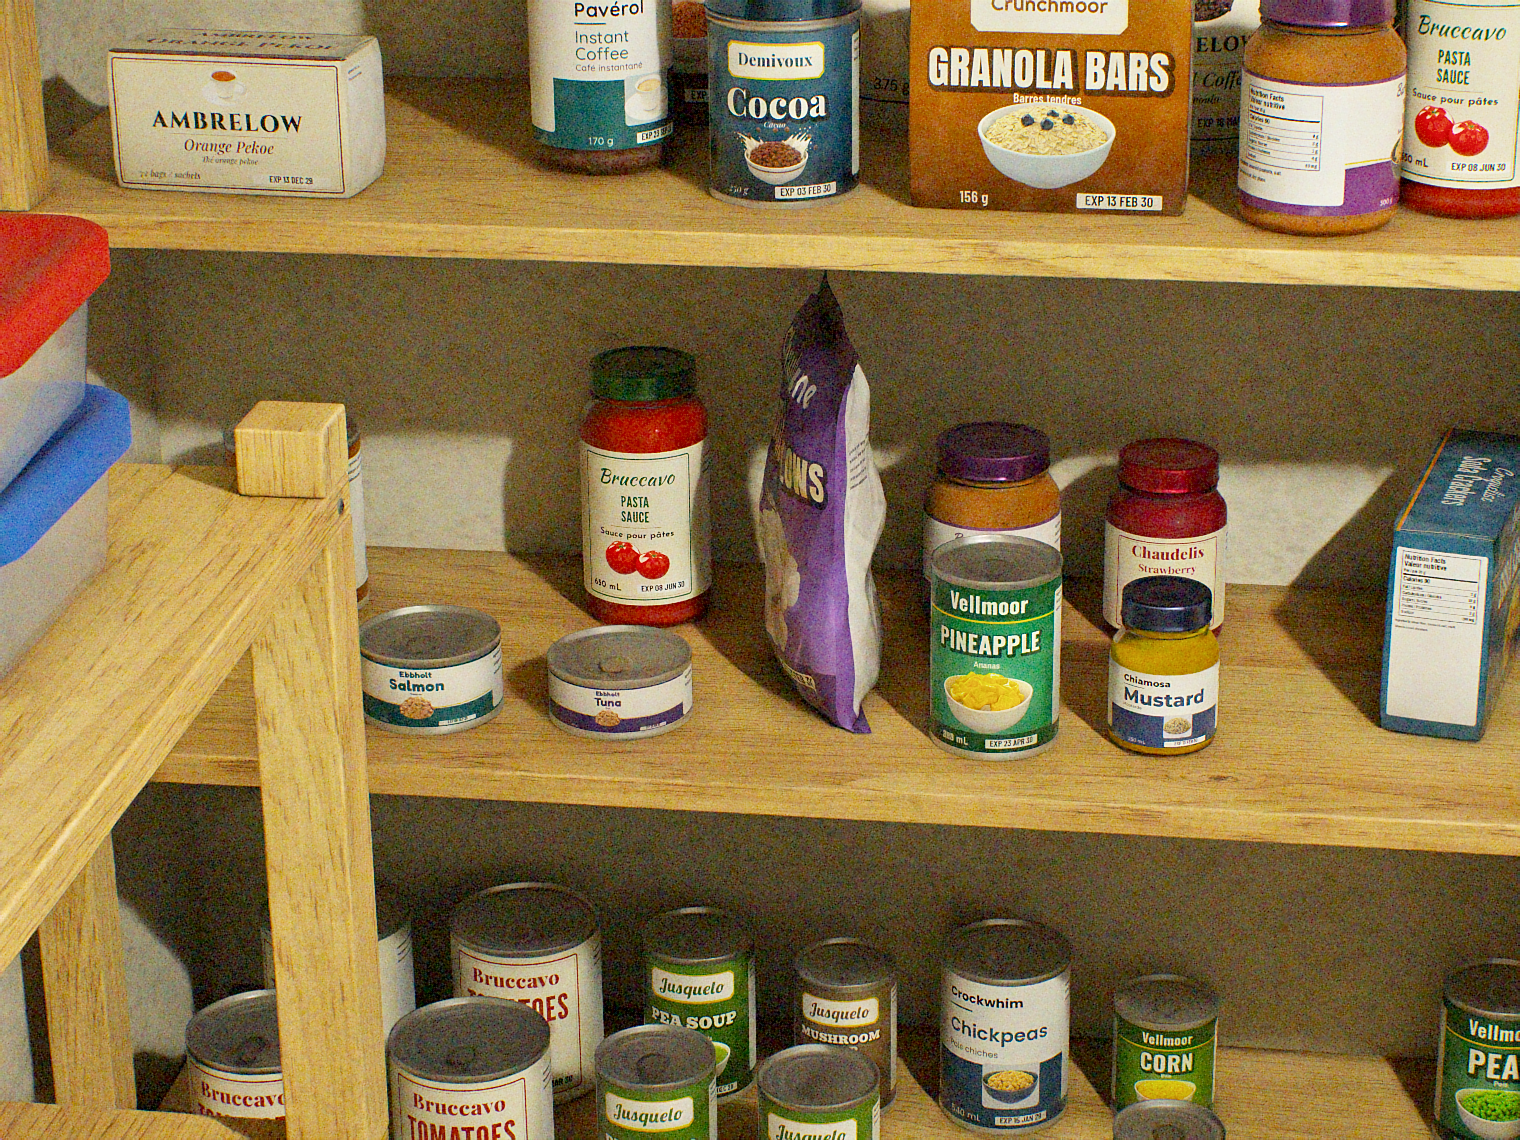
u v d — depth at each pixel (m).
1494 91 1.704
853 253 1.721
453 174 1.845
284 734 1.399
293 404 1.378
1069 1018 2.254
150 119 1.803
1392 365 2.052
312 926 1.432
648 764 1.870
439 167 1.860
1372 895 2.187
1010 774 1.853
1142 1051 2.119
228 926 2.324
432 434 2.163
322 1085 1.462
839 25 1.745
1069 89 1.730
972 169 1.754
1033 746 1.872
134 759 1.132
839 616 1.895
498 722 1.926
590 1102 2.181
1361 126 1.682
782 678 1.982
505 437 2.156
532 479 2.164
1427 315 2.037
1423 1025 2.217
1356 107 1.678
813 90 1.749
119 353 2.106
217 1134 1.502
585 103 1.818
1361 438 2.072
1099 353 2.076
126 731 1.143
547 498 2.168
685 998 2.146
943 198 1.763
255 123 1.790
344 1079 1.459
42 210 1.783
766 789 1.843
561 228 1.740
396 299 2.132
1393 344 2.047
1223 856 2.192
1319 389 2.064
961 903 2.233
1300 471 2.086
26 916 1.035
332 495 1.366
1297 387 2.066
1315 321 2.048
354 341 2.147
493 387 2.144
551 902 2.202
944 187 1.761
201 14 2.080
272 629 1.382
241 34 1.830
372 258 2.124
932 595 1.864
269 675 1.390
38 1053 2.015
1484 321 2.033
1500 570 1.867
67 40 1.989
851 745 1.891
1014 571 1.853
